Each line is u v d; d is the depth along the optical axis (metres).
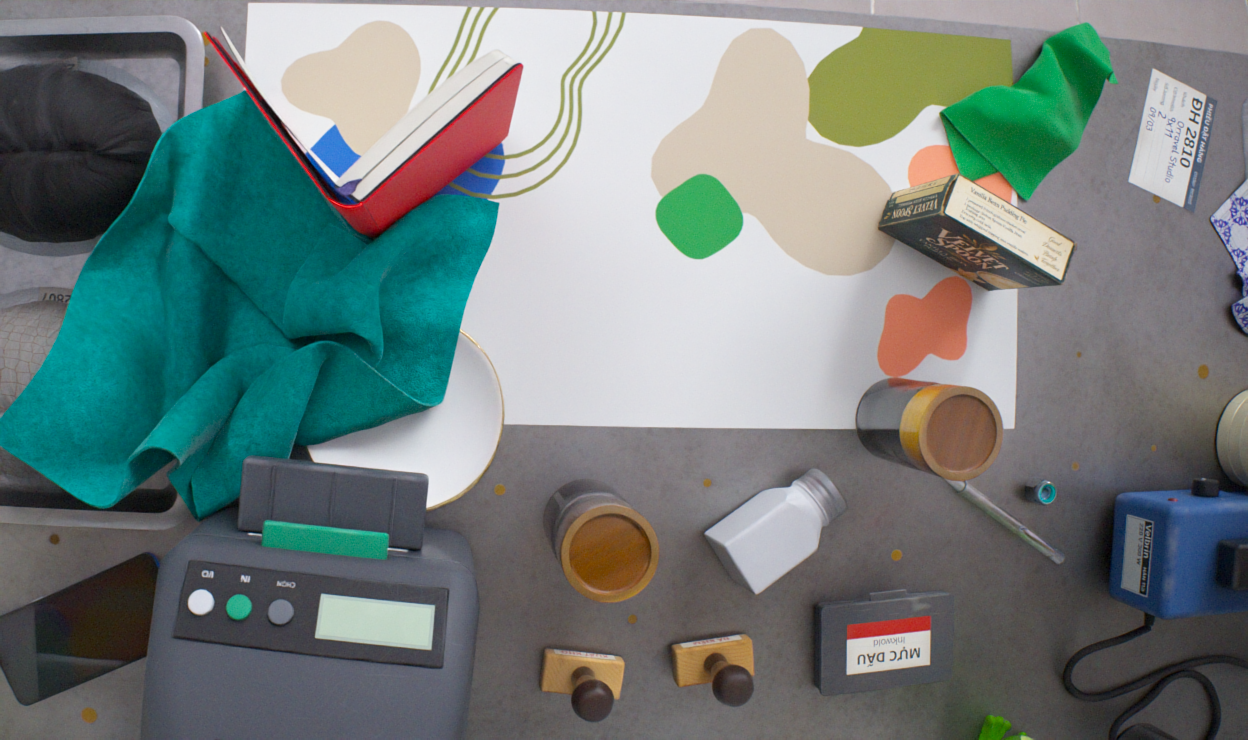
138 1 0.668
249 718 0.479
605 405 0.655
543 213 0.660
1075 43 0.643
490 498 0.654
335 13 0.666
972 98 0.647
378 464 0.645
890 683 0.632
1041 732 0.645
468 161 0.634
